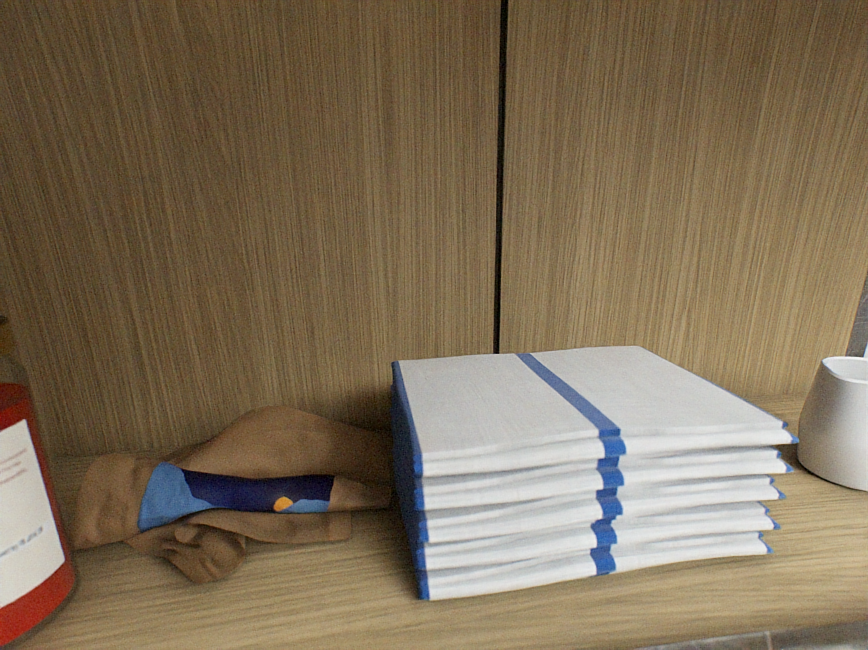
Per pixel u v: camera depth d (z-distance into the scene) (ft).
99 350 1.443
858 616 0.894
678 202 1.578
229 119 1.318
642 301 1.662
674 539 1.000
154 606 0.938
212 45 1.264
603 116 1.463
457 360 1.316
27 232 1.326
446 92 1.379
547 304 1.613
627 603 0.919
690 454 0.943
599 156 1.497
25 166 1.282
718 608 0.907
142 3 1.219
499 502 0.867
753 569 0.999
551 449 0.873
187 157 1.330
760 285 1.713
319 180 1.397
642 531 0.953
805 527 1.122
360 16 1.294
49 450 1.508
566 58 1.401
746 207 1.619
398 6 1.300
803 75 1.519
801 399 1.809
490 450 0.870
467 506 0.909
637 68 1.438
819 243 1.699
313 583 0.983
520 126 1.436
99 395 1.481
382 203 1.442
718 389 1.096
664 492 0.955
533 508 0.912
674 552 0.988
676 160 1.537
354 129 1.372
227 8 1.246
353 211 1.436
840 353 1.848
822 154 1.604
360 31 1.304
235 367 1.519
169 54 1.256
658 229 1.595
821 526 1.126
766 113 1.536
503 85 1.415
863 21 1.499
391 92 1.358
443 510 0.900
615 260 1.604
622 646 0.833
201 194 1.362
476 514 0.888
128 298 1.413
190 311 1.449
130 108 1.278
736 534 1.016
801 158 1.597
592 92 1.439
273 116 1.332
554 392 1.086
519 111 1.424
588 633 0.858
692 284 1.672
